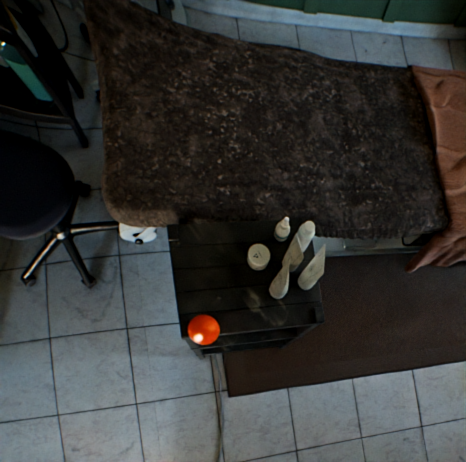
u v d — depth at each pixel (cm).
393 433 185.1
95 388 155.9
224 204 105.7
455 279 199.4
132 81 98.8
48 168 110.4
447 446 191.3
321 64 123.5
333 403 179.3
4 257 150.2
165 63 102.8
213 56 108.6
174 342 164.7
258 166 110.9
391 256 191.9
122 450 156.4
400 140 128.1
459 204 129.6
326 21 193.7
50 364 152.2
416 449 187.3
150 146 99.5
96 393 155.8
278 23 189.4
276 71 116.5
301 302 103.5
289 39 190.1
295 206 114.3
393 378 187.6
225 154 107.5
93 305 158.2
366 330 185.4
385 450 183.5
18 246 151.9
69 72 152.2
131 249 163.6
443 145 130.9
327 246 154.0
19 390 148.1
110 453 155.2
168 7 150.9
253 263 96.7
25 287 151.6
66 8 165.4
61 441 150.9
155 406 160.8
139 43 100.5
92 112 163.4
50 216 110.6
